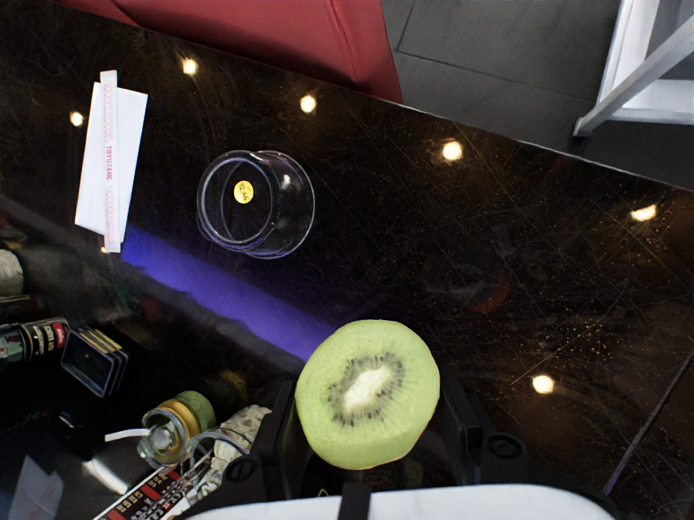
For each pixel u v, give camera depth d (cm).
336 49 36.0
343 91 38.0
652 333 30.9
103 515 36.0
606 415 32.5
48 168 53.7
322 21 33.0
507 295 34.4
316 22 34.0
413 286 37.3
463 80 100.2
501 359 35.1
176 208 46.5
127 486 40.6
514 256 33.9
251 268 43.5
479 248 34.9
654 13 68.3
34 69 52.9
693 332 30.0
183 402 43.3
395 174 36.9
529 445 34.9
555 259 32.8
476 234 34.9
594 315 32.2
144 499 38.9
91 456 42.4
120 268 50.6
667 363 30.7
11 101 55.1
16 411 44.4
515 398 34.9
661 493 31.6
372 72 39.6
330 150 39.0
